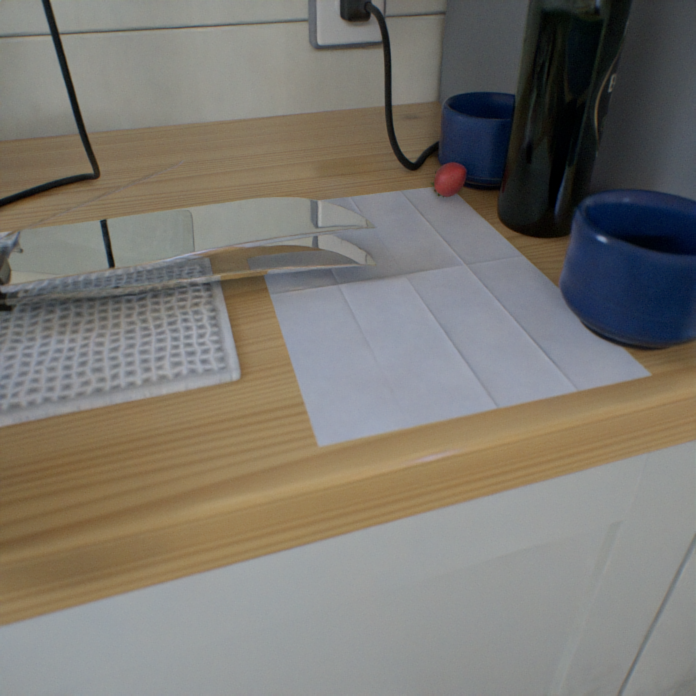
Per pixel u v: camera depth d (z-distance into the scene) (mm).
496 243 389
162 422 257
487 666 417
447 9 596
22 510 220
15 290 300
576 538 364
